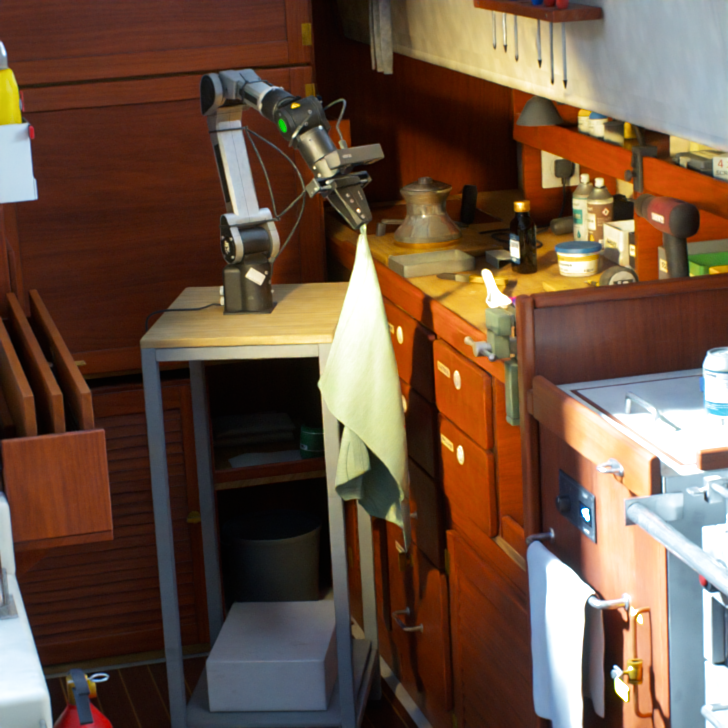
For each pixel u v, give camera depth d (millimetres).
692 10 2824
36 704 2546
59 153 4341
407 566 4158
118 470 4498
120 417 4477
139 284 4442
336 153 3530
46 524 3001
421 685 4239
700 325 3213
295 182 4476
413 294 3942
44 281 4391
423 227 4325
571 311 3155
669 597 2733
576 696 2976
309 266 4520
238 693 3928
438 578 3931
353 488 3700
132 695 4436
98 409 4455
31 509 2991
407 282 4011
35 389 3293
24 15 4262
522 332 3139
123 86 4338
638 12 3022
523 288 3967
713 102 2852
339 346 3635
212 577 4258
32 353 3271
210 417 4579
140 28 4325
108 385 4492
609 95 3253
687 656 2759
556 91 3501
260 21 4383
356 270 3608
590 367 3183
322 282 4535
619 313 3175
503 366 3427
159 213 4420
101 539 3030
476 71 3926
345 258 4457
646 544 2782
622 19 3095
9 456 2966
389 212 4872
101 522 3020
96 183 4373
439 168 5063
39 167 4337
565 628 3006
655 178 3770
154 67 4345
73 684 2824
